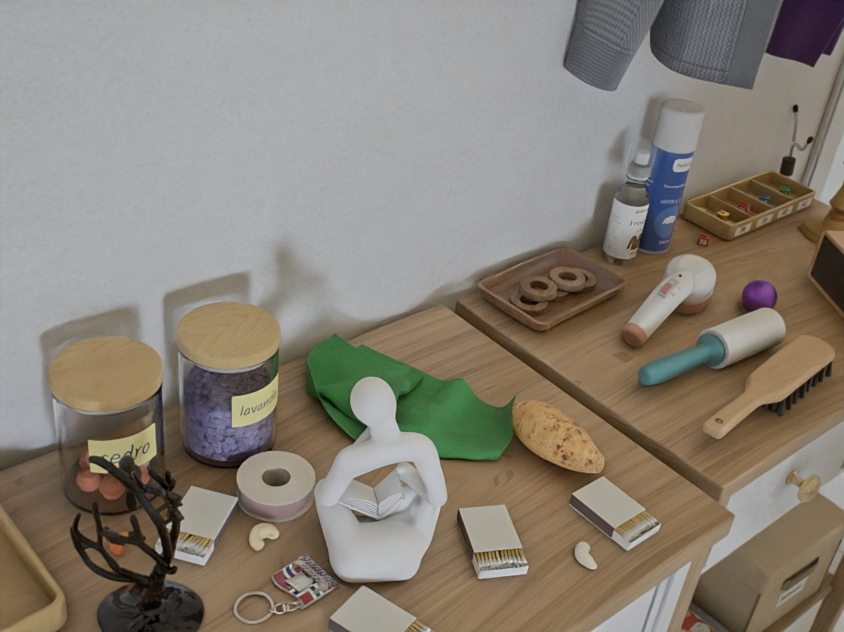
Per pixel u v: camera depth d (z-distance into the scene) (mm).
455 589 874
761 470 1065
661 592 1022
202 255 981
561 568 906
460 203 1193
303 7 919
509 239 1290
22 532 876
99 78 824
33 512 896
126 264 929
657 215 1367
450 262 1235
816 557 1615
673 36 1135
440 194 1163
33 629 775
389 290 1186
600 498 965
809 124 1671
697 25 1110
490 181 1210
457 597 867
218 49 883
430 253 1202
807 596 1696
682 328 1251
